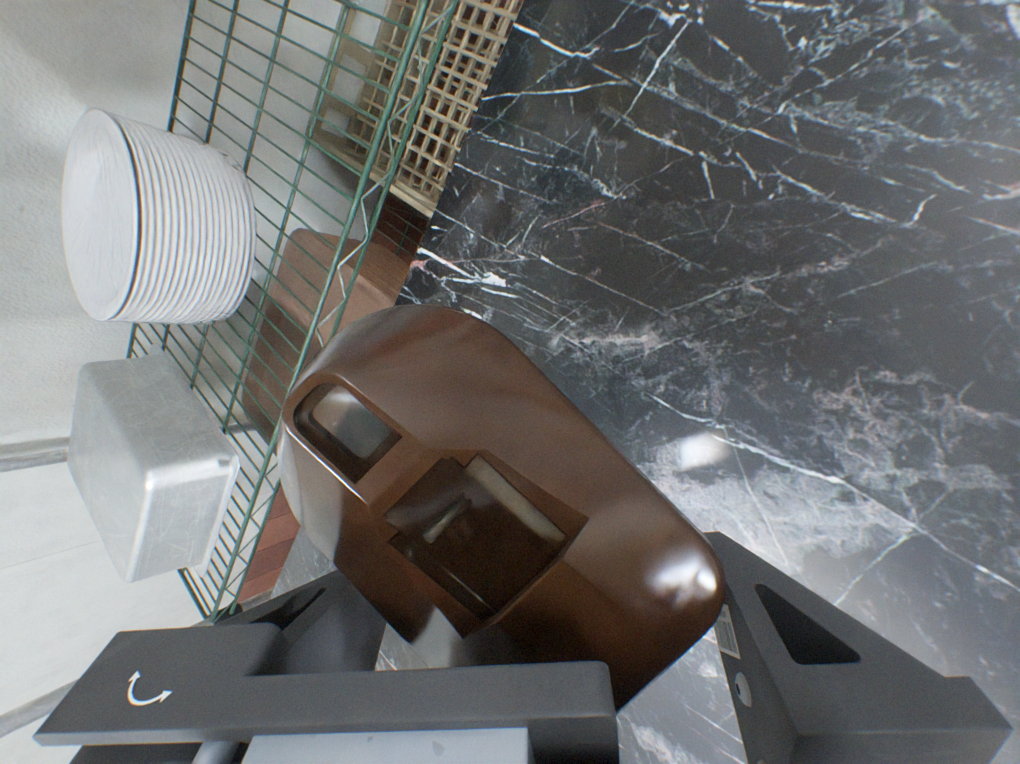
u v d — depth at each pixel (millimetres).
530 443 95
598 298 259
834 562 207
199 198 508
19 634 1080
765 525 221
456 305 316
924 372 186
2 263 684
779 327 212
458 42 886
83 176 553
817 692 79
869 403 196
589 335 264
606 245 255
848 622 89
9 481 868
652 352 245
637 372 250
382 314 103
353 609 107
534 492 93
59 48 603
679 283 235
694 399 235
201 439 663
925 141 181
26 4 563
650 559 97
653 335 244
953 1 174
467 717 62
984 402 177
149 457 602
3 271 690
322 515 96
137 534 620
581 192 261
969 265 177
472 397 93
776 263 211
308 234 856
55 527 989
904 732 73
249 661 74
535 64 271
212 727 65
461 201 307
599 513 96
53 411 852
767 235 212
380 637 119
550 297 276
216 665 74
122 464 625
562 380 275
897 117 185
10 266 692
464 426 90
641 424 251
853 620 90
